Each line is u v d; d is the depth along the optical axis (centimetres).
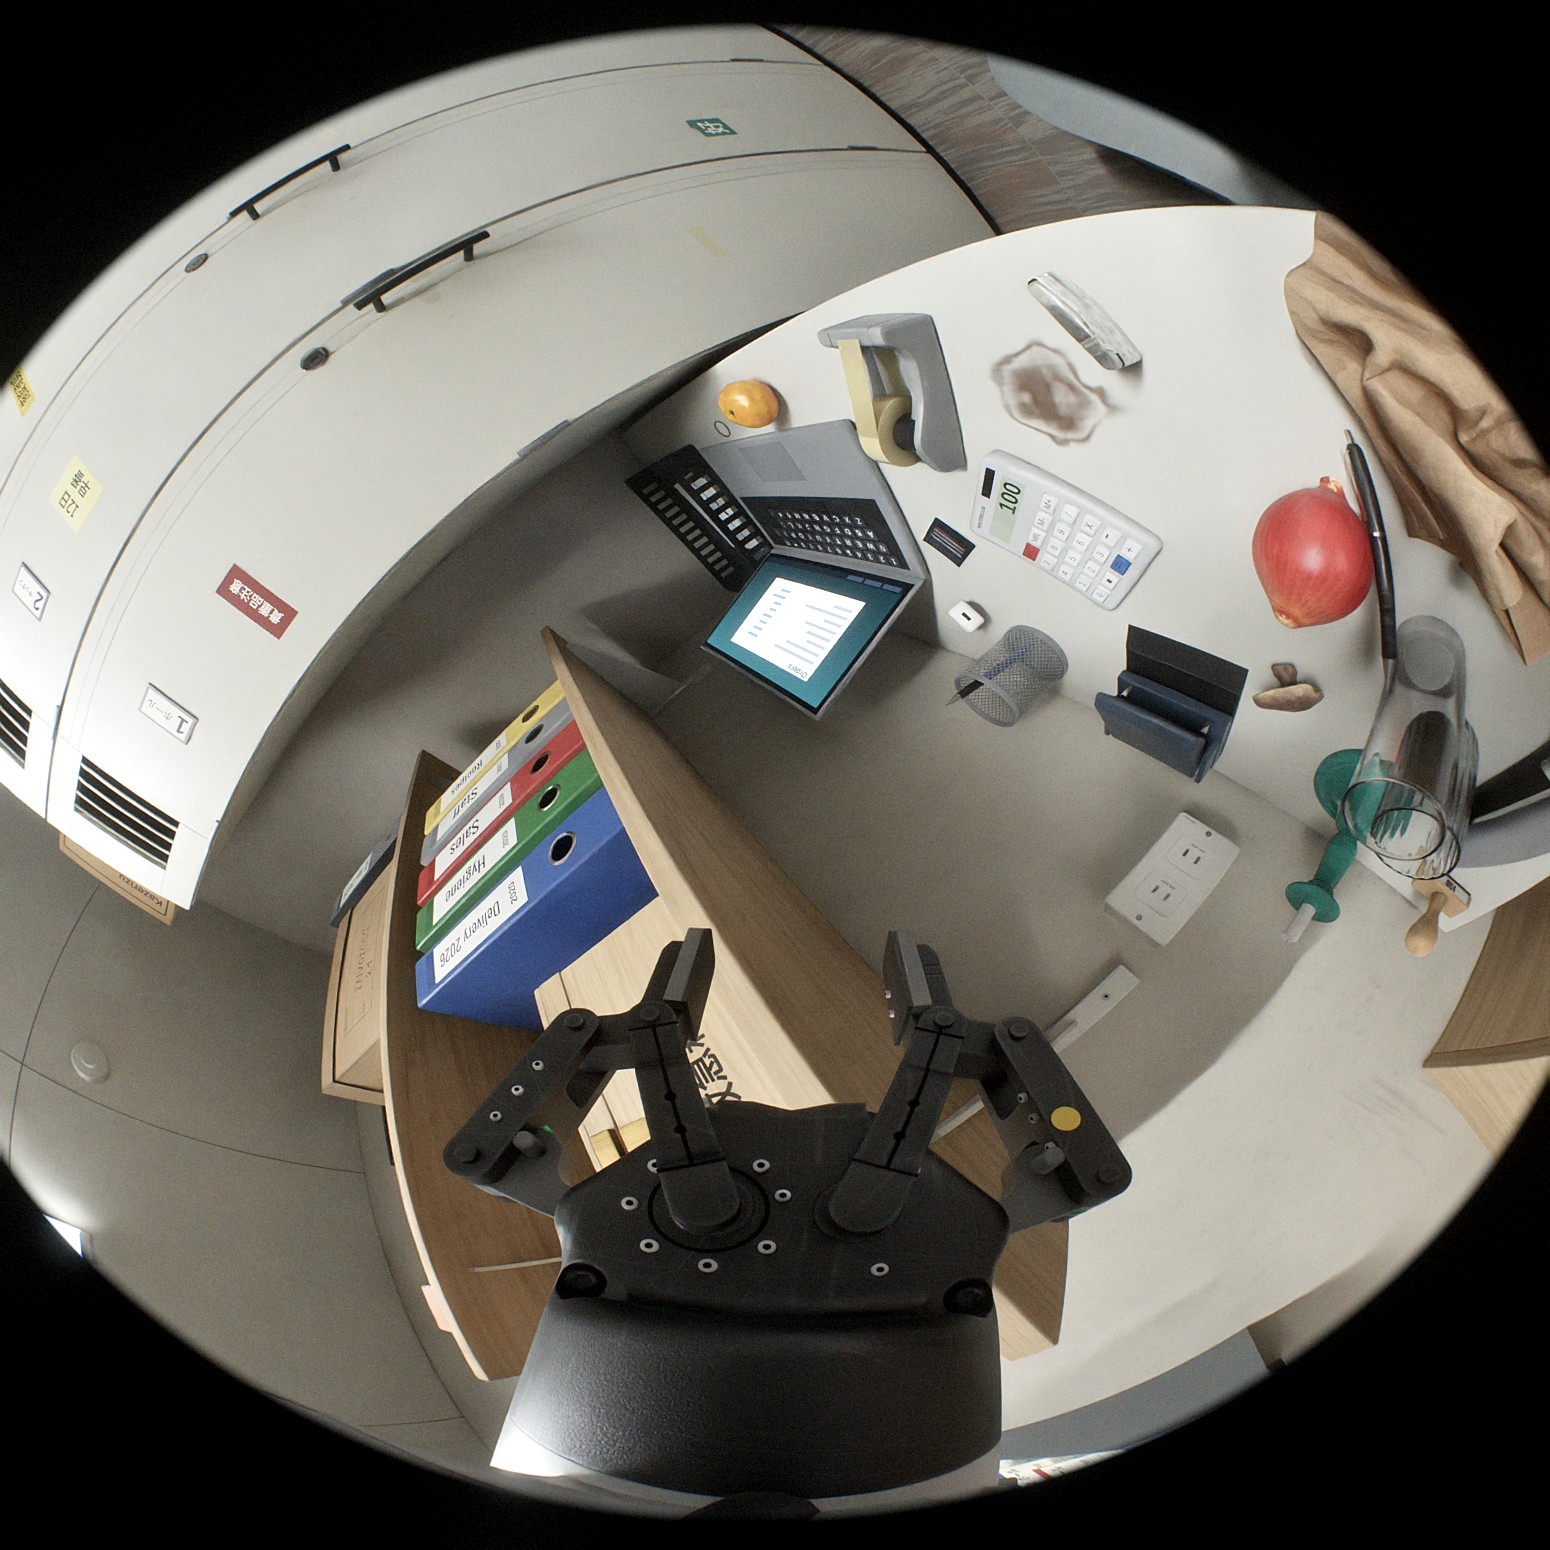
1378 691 12.5
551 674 97.6
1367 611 10.7
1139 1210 15.1
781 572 67.9
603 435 68.8
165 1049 36.9
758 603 69.5
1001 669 43.5
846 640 54.4
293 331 13.3
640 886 37.4
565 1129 8.4
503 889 36.7
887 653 68.8
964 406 24.1
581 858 33.4
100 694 20.0
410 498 31.6
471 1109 32.7
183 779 31.0
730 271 27.0
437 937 40.6
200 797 33.2
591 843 33.8
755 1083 19.1
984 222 24.1
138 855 29.3
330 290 11.9
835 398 32.0
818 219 22.9
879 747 59.0
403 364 22.4
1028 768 46.1
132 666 22.0
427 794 75.5
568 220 16.6
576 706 49.0
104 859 25.4
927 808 50.2
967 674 44.0
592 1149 20.0
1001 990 34.8
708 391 42.2
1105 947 31.8
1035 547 30.9
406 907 50.7
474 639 85.5
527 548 80.0
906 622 64.9
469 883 40.9
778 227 23.2
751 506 62.9
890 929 44.2
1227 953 24.8
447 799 58.9
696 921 23.5
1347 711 15.7
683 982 12.1
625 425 72.5
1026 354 16.3
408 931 47.7
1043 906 37.3
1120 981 28.6
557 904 34.5
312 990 90.2
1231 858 26.6
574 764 42.7
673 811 37.8
